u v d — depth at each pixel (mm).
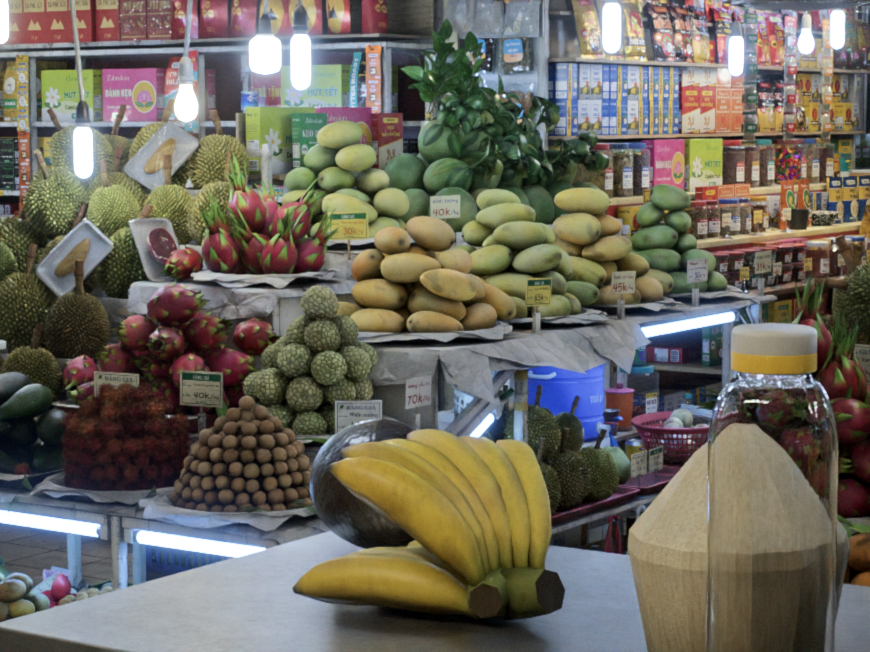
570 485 6237
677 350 7883
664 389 8220
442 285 5702
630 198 8060
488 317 5862
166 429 5296
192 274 6052
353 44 7996
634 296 6575
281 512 4908
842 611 1319
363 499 1282
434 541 1264
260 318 5882
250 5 8237
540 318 6086
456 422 5630
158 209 6396
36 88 9144
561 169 7237
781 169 9525
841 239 5198
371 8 7927
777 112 9688
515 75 8092
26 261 6466
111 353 5746
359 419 5152
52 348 6064
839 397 4484
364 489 1270
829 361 4559
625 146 8130
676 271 7121
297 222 5930
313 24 8080
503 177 7103
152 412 5293
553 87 8077
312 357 5397
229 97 8804
